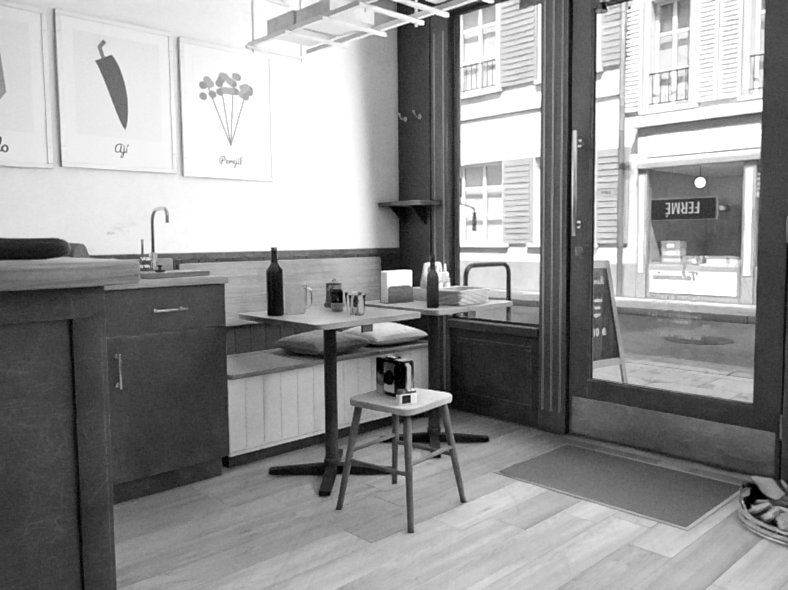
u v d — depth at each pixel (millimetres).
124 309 2752
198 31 3491
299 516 2688
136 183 3308
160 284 2831
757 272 3006
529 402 3905
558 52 3620
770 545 2399
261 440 3318
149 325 2828
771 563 2268
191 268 3499
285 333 3947
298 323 2783
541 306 3792
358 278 4271
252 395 3270
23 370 1137
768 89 2926
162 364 2875
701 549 2374
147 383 2834
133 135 3273
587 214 3578
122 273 1133
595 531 2527
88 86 3120
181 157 3461
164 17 3364
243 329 3753
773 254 2951
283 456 3429
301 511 2737
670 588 2114
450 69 4197
